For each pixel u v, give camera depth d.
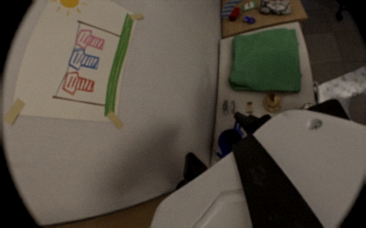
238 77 0.477
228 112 0.549
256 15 0.537
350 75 0.300
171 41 0.371
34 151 0.114
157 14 0.317
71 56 0.163
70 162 0.164
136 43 0.275
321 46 0.794
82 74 0.184
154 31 0.315
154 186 0.323
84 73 0.187
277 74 0.408
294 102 0.367
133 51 0.271
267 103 0.399
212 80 0.592
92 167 0.198
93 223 0.156
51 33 0.125
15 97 0.090
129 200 0.256
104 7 0.194
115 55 0.235
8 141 0.078
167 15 0.349
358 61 0.525
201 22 0.517
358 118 0.253
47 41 0.122
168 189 0.367
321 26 0.772
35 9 0.089
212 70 0.593
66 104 0.163
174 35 0.381
